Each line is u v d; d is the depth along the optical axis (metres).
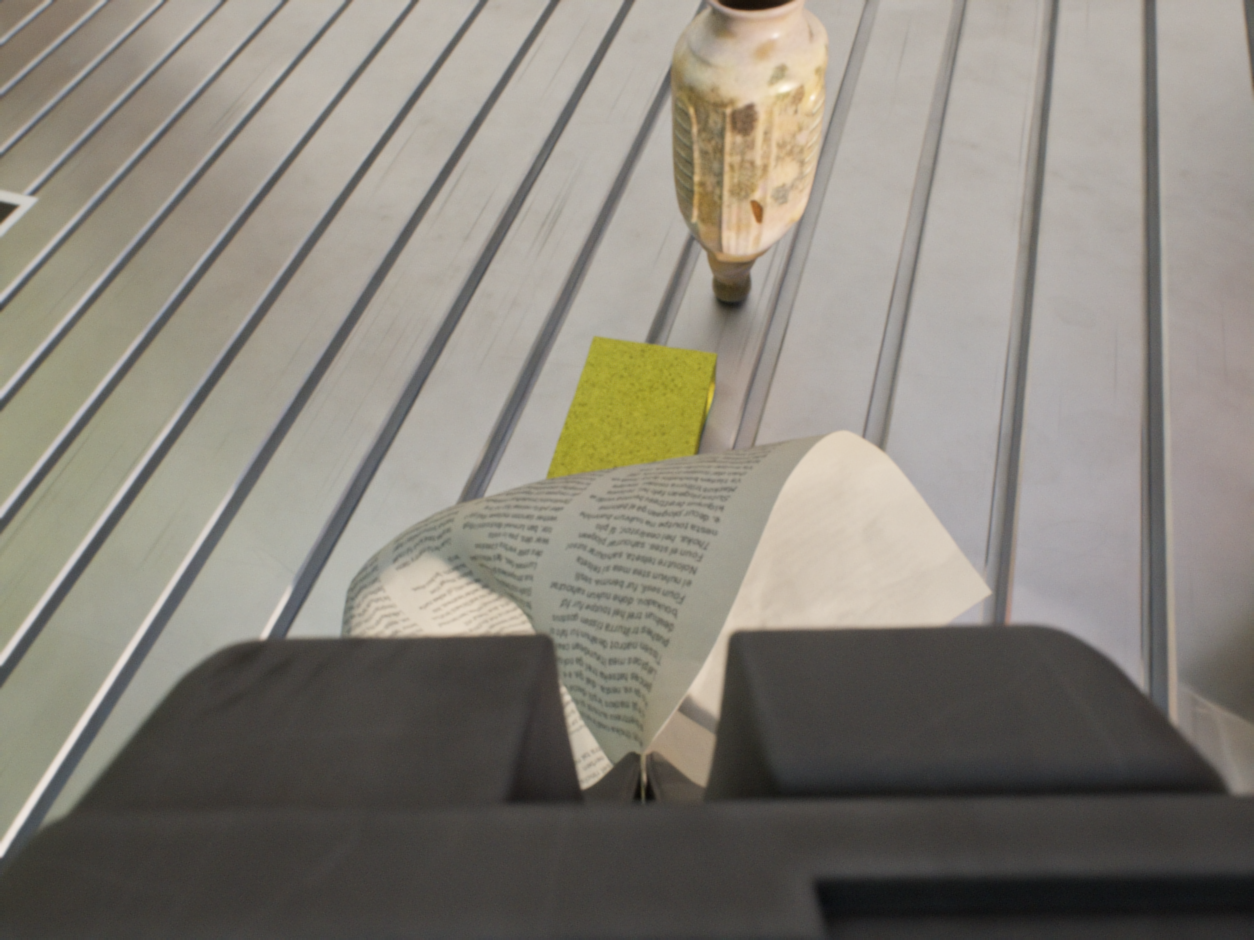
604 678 0.153
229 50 0.495
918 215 0.366
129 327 0.371
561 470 0.273
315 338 0.353
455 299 0.358
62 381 0.357
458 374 0.332
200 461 0.324
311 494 0.309
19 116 0.482
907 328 0.318
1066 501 0.270
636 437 0.277
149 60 0.500
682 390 0.286
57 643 0.287
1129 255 0.324
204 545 0.306
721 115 0.230
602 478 0.191
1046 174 0.355
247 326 0.367
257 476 0.327
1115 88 0.379
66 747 0.266
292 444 0.323
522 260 0.364
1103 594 0.252
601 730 0.157
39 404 0.352
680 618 0.144
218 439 0.329
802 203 0.272
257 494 0.312
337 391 0.335
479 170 0.403
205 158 0.437
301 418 0.330
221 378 0.347
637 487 0.178
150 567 0.299
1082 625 0.248
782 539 0.217
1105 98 0.376
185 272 0.387
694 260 0.367
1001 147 0.367
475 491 0.311
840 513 0.212
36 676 0.281
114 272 0.399
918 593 0.212
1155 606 0.256
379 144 0.431
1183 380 0.290
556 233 0.371
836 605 0.216
